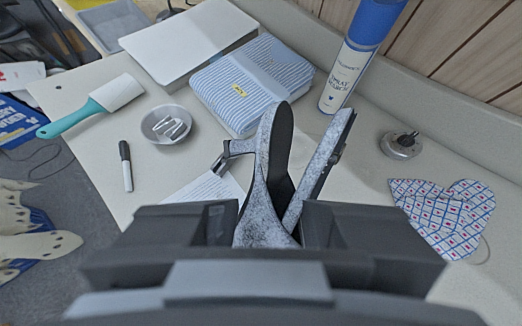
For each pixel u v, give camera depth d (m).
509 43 0.348
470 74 0.391
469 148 0.442
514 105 0.383
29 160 1.448
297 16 0.549
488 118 0.393
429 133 0.475
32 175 1.402
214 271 0.050
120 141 0.470
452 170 0.447
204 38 0.577
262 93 0.460
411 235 0.064
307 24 0.539
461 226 0.381
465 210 0.388
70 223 1.266
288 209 0.135
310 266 0.051
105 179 0.446
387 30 0.329
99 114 0.522
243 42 0.612
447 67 0.405
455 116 0.422
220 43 0.569
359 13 0.324
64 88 0.556
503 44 0.351
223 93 0.462
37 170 1.417
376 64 0.465
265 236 0.147
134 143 0.485
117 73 0.584
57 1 0.836
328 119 0.512
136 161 0.464
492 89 0.386
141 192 0.432
